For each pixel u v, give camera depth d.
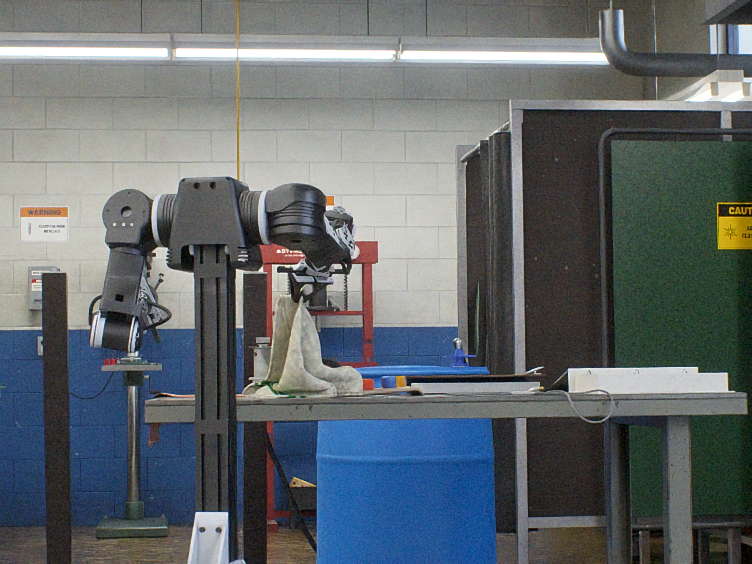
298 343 3.502
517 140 6.534
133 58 9.177
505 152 6.560
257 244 3.063
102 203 10.457
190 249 3.045
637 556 7.981
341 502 4.799
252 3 10.633
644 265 6.487
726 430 6.488
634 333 6.467
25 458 10.318
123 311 3.009
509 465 6.520
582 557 8.187
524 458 6.469
